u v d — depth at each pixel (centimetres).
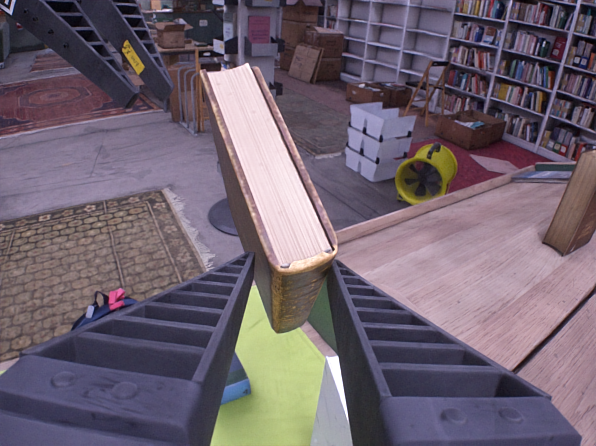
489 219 86.4
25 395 5.8
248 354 63.6
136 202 263.1
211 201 271.6
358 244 85.3
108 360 8.2
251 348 64.7
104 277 194.6
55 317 167.4
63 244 215.7
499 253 63.1
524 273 58.6
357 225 90.5
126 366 8.2
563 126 400.7
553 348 47.7
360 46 651.7
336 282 14.8
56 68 687.5
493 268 59.3
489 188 119.2
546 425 6.3
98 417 5.8
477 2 427.8
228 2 177.3
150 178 297.0
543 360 46.0
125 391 6.3
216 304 11.6
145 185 286.4
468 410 6.8
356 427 8.7
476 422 6.4
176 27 408.9
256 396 56.7
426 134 439.2
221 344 9.1
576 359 47.7
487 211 93.8
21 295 176.7
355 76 670.9
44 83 574.5
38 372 6.4
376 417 7.2
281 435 51.5
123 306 123.3
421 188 272.6
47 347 7.4
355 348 10.0
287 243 15.3
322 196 288.7
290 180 16.6
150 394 6.4
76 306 175.0
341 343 12.2
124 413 5.9
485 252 63.1
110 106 463.7
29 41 905.4
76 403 5.9
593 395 44.7
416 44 551.8
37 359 6.8
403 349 9.4
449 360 9.5
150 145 356.5
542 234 69.5
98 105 466.5
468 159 379.7
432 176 266.9
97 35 20.2
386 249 78.3
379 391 7.3
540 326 48.4
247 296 15.4
